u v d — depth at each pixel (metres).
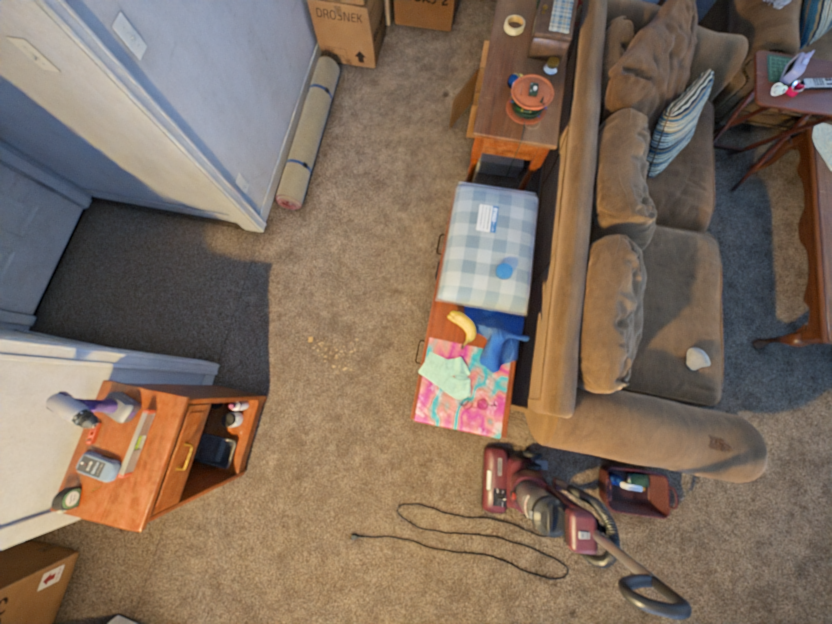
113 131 1.488
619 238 1.241
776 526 1.761
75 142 1.645
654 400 1.323
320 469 1.853
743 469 1.272
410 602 1.701
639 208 1.275
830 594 1.688
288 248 2.170
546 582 1.716
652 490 1.781
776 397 1.918
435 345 1.485
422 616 1.686
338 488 1.835
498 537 1.757
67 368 1.151
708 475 1.322
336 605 1.706
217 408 1.797
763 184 2.240
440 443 1.878
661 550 1.741
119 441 1.178
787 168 2.266
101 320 2.068
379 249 2.168
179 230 2.208
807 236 1.821
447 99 2.435
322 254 2.158
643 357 1.506
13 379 1.003
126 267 2.150
